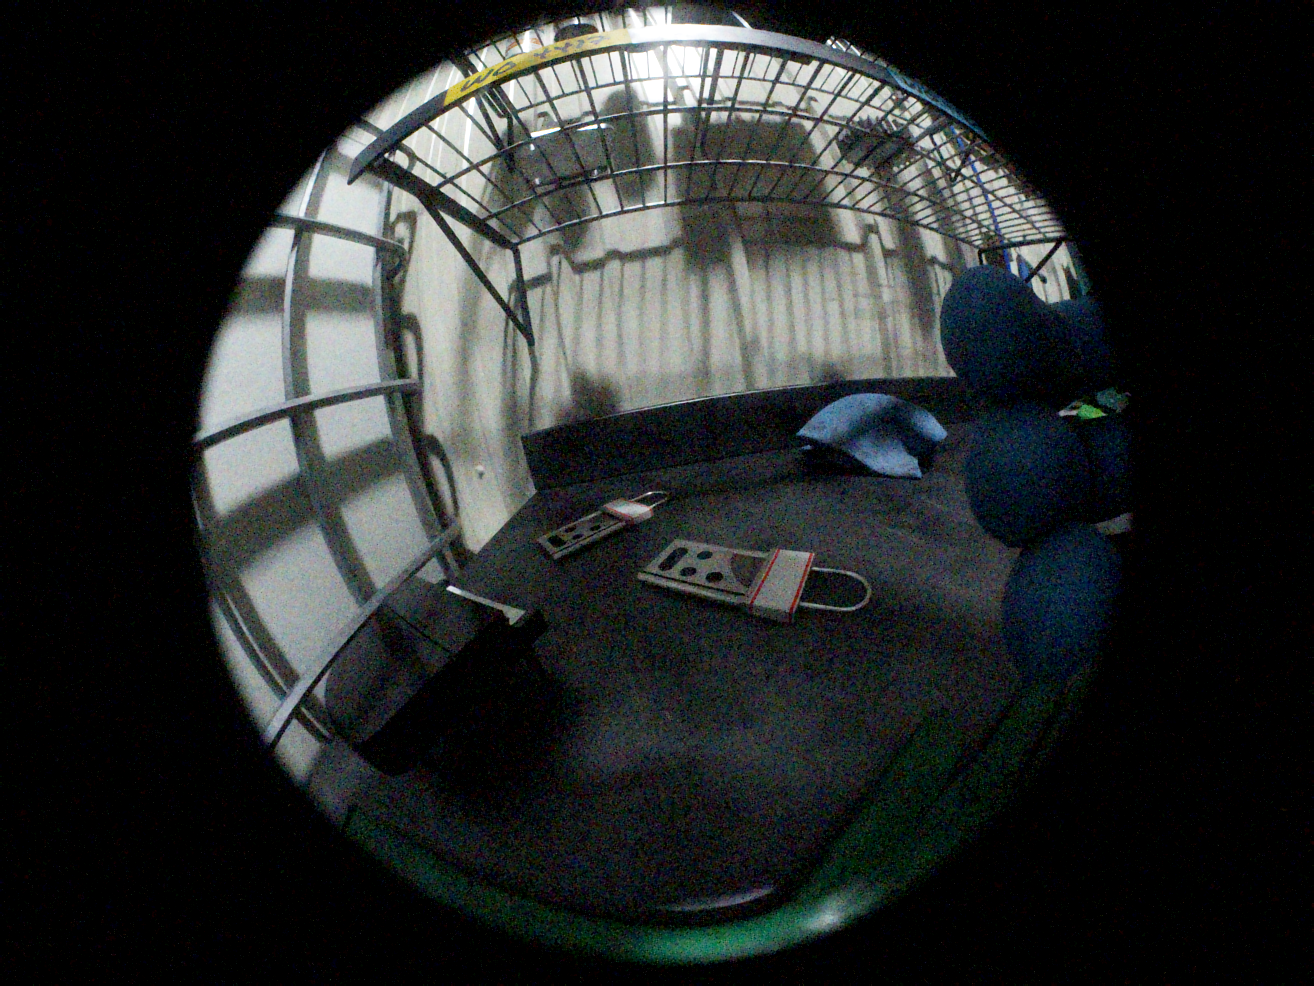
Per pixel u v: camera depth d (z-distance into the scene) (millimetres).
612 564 213
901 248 341
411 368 420
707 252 375
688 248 373
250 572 88
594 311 406
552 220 337
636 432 392
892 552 157
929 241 325
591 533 250
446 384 429
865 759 61
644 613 160
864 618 120
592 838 53
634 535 248
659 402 451
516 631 106
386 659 73
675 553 207
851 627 118
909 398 368
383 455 309
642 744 89
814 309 399
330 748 51
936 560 136
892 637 104
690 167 236
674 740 89
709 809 61
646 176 327
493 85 51
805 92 92
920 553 147
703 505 278
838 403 297
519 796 66
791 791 60
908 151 127
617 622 156
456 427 454
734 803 61
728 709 98
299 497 168
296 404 147
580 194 336
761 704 96
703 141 253
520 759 81
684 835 53
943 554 138
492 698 110
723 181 316
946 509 178
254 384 96
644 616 158
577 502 345
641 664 127
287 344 124
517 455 477
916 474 232
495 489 496
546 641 147
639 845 51
